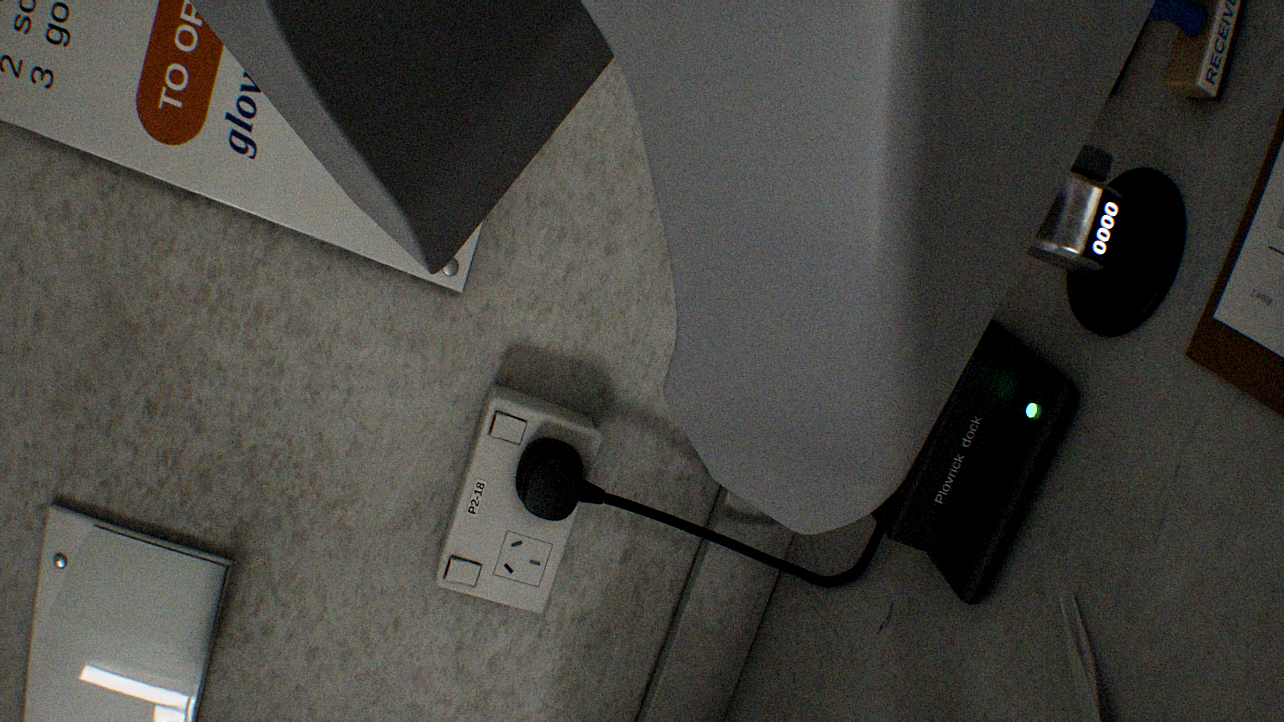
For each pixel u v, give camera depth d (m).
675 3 0.050
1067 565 0.469
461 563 0.645
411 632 0.690
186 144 0.560
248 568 0.651
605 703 0.742
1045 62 0.063
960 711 0.513
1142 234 0.459
